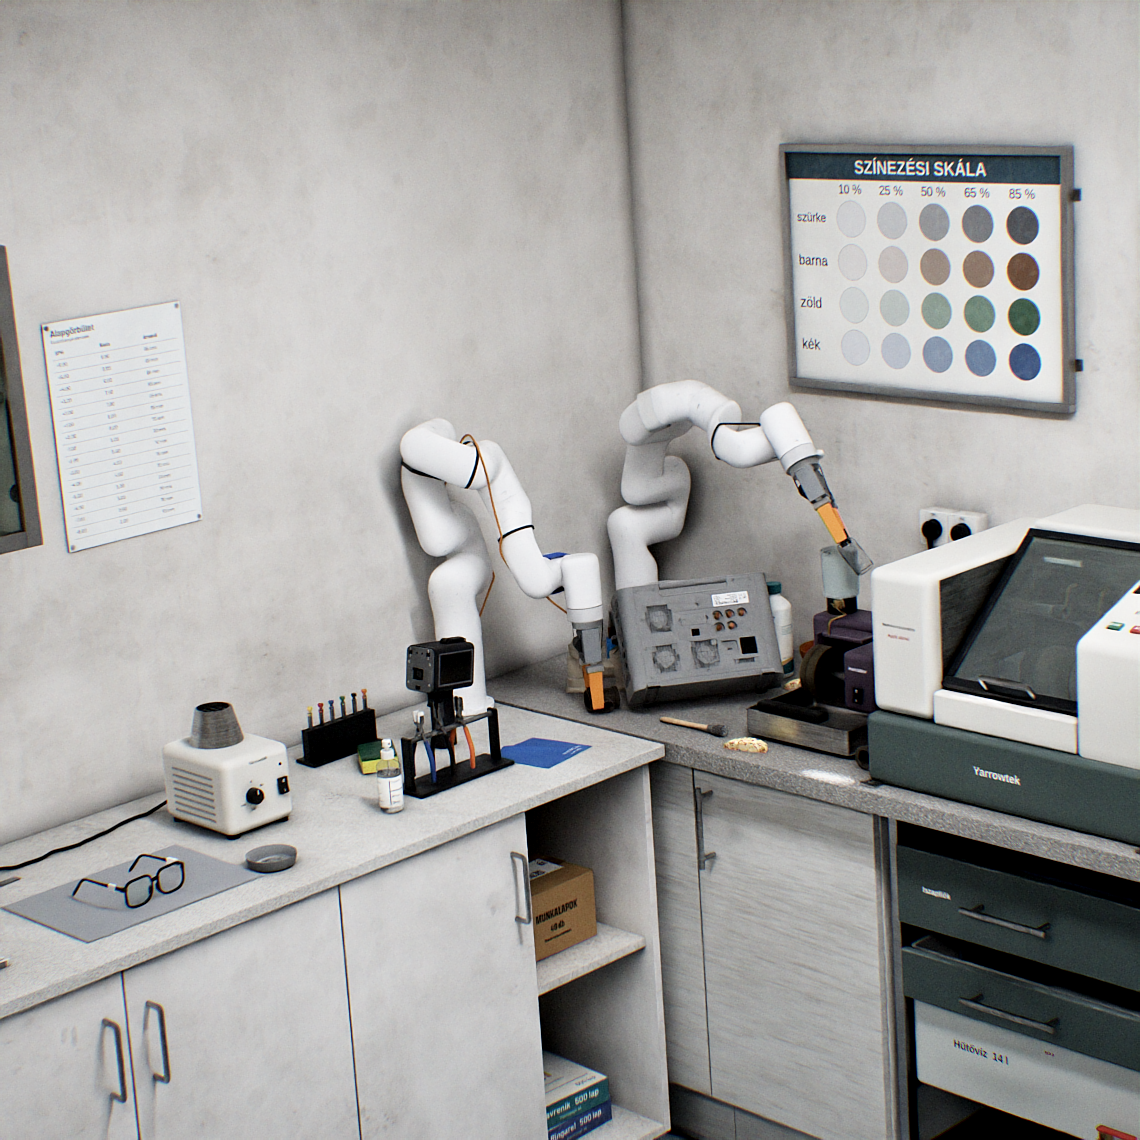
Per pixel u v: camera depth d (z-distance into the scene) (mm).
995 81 4786
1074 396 4804
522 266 5328
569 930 4978
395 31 5005
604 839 5038
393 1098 4533
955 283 4938
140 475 4708
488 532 5360
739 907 4925
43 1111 4004
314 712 5086
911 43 4906
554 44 5310
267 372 4890
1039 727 4330
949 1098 4903
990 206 4840
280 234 4869
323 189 4929
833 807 4685
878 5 4943
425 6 5050
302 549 5009
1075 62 4653
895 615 4506
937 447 5074
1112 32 4585
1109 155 4643
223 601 4888
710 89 5300
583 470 5537
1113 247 4679
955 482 5060
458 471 4980
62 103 4497
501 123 5234
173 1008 4156
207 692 4890
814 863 4752
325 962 4376
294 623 5019
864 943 4705
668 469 5469
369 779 4812
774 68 5164
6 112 4421
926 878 4569
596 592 5058
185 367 4748
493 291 5279
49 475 4576
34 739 4628
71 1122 4045
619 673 5245
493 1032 4691
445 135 5131
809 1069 4884
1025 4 4703
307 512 5005
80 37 4506
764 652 5082
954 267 4932
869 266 5082
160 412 4721
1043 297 4798
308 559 5023
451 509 5121
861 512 5255
